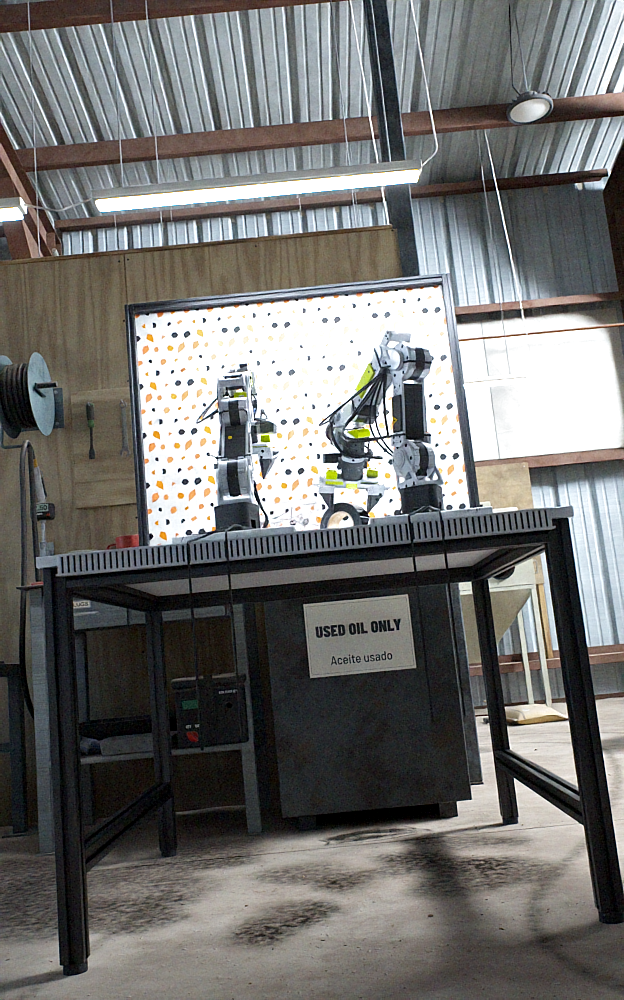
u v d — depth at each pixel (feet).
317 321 10.059
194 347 10.034
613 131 23.914
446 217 25.280
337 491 9.719
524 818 9.145
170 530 9.681
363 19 19.797
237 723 9.791
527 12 19.999
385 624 9.890
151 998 5.128
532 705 19.115
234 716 9.804
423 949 5.513
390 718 9.716
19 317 12.721
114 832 6.707
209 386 9.952
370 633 9.875
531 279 24.871
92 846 6.103
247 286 12.757
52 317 12.714
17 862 9.382
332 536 5.970
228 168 23.935
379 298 10.091
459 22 20.086
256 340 10.034
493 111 22.519
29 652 11.901
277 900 6.947
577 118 22.380
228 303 10.047
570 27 20.511
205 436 9.854
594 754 5.824
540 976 4.899
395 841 8.662
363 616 9.908
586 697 5.886
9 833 11.002
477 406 24.126
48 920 7.002
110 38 19.755
